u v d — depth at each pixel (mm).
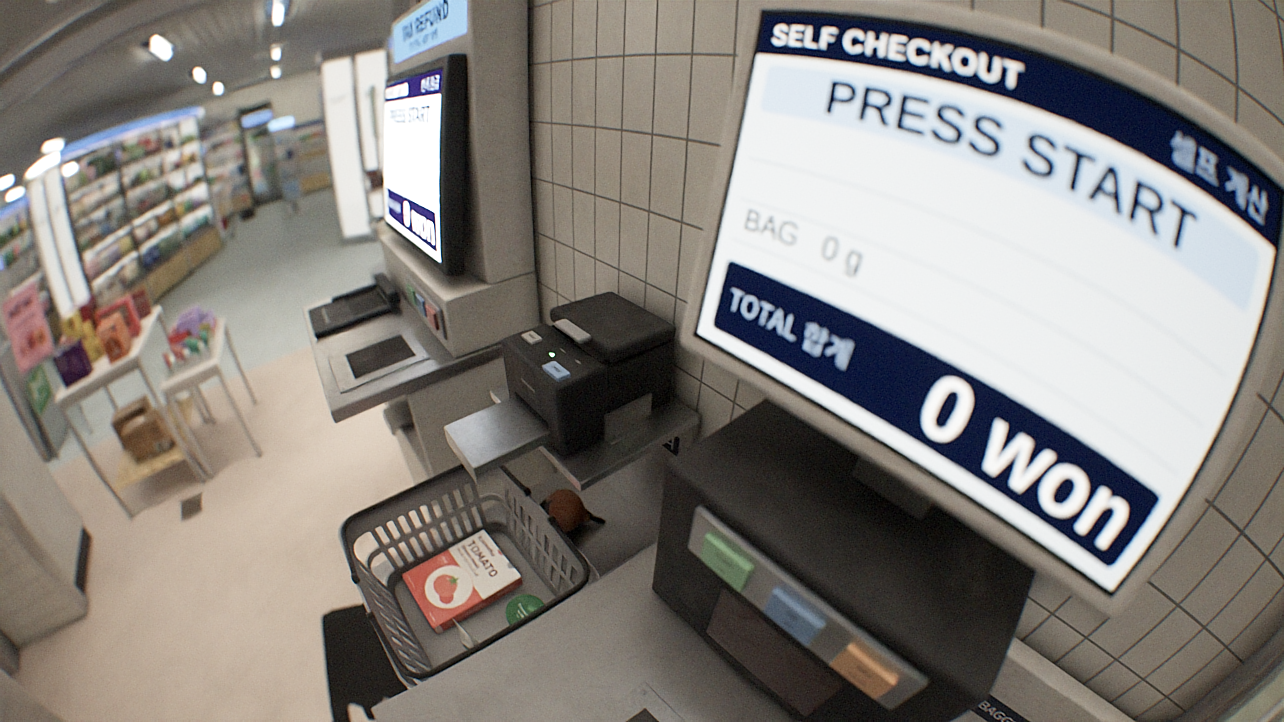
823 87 252
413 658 540
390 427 1134
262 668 1028
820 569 317
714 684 440
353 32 4122
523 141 742
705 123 478
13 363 1079
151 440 1432
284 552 1432
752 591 365
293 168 5553
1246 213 66
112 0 729
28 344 1175
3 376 946
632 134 571
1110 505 163
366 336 929
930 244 232
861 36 220
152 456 1455
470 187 759
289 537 1494
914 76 206
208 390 2228
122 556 1156
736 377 370
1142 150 115
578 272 792
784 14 253
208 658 978
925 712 253
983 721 366
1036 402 198
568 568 658
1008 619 256
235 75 4212
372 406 773
